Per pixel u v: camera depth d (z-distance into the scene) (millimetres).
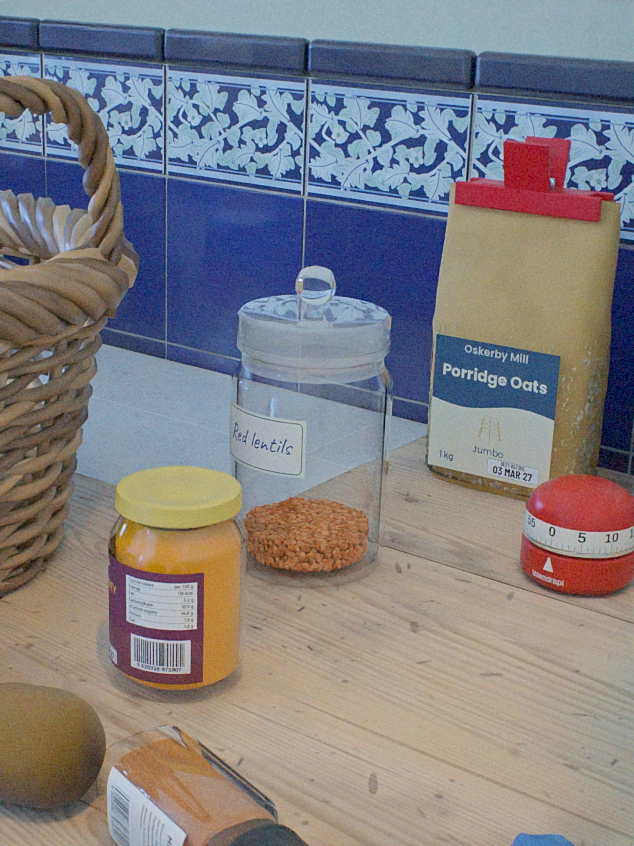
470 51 997
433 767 624
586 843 573
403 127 1046
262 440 773
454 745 642
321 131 1091
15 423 721
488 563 842
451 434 951
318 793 601
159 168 1200
